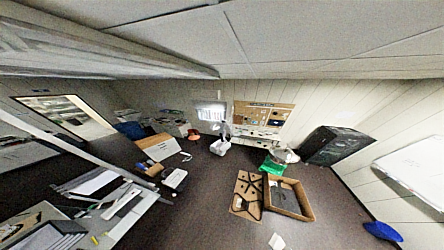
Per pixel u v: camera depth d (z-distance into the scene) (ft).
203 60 2.038
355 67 2.428
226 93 8.023
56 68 3.564
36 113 8.030
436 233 3.338
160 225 4.548
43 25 0.731
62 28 0.798
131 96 12.009
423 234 3.550
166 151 8.447
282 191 5.734
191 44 1.250
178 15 0.722
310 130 8.116
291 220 4.807
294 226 4.601
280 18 0.743
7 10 0.624
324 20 0.756
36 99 13.451
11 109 7.174
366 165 5.675
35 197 5.556
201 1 0.607
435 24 0.777
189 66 2.208
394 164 4.624
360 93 5.588
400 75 3.674
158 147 7.661
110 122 12.354
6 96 6.935
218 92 7.693
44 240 2.501
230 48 1.357
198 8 0.652
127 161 8.266
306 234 4.358
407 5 0.606
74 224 3.090
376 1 0.583
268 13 0.695
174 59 1.814
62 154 8.926
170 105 11.056
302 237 4.269
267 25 0.832
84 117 16.915
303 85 6.116
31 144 7.476
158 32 0.977
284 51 1.431
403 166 4.353
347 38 1.022
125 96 12.370
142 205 3.722
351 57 1.628
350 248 4.001
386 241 4.203
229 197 5.746
